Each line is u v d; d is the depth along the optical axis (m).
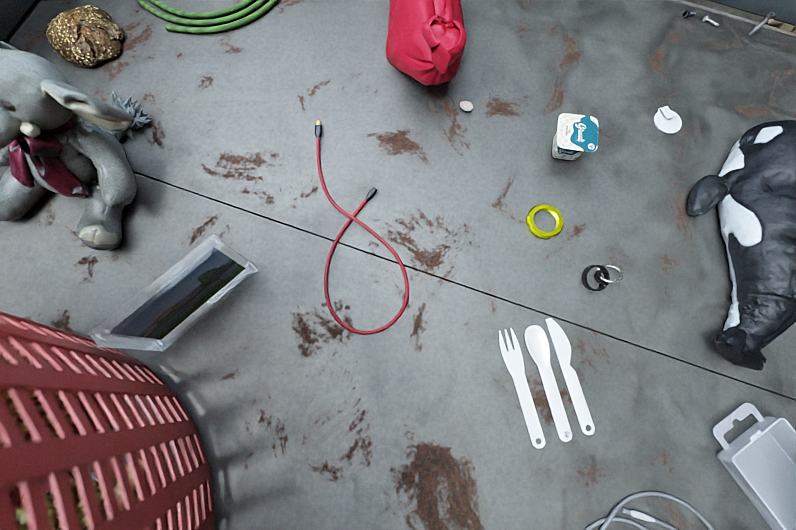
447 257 0.575
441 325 0.549
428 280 0.565
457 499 0.493
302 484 0.491
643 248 0.588
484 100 0.647
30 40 0.649
